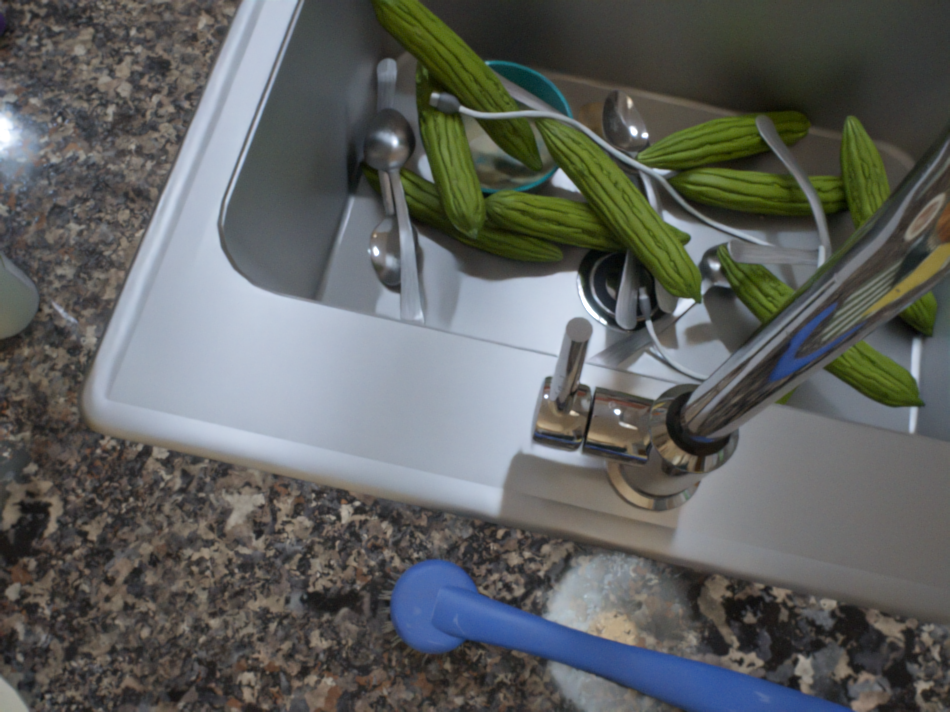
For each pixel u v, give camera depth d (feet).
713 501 1.367
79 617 1.255
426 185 2.174
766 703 1.213
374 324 1.439
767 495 1.376
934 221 0.544
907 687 1.292
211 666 1.243
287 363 1.405
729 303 2.232
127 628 1.254
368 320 1.441
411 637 1.163
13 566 1.274
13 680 1.220
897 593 1.329
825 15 2.074
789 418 1.426
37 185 1.501
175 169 1.514
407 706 1.240
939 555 1.359
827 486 1.388
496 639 1.162
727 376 0.912
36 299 1.407
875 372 1.920
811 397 2.153
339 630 1.271
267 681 1.240
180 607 1.269
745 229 2.314
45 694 1.216
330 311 1.442
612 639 1.291
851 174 2.183
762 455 1.400
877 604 1.323
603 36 2.290
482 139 2.336
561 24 2.283
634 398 1.206
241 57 1.613
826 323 0.698
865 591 1.327
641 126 2.318
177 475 1.337
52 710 1.209
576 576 1.320
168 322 1.417
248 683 1.238
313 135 1.900
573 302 2.205
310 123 1.865
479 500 1.339
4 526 1.294
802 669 1.292
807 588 1.325
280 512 1.327
